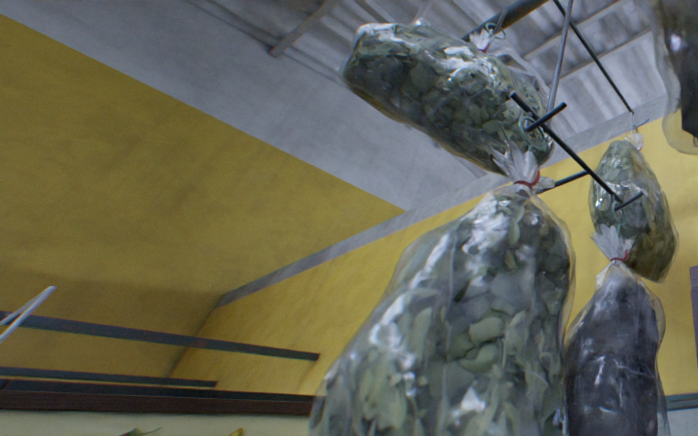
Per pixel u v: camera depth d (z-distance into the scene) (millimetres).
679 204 968
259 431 696
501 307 208
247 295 2200
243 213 2618
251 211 2660
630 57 3719
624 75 3727
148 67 2382
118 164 2172
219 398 665
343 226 3186
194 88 2554
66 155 2018
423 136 4180
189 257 2331
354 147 3446
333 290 1685
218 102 2650
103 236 2060
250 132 2772
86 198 2041
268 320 1865
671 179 1027
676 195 989
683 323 796
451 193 1612
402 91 422
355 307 1510
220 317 2231
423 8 2458
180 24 2574
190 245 2348
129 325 2062
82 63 2148
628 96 3864
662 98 1233
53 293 1879
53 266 1898
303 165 3031
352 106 3529
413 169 3954
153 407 590
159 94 2396
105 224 2076
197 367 2002
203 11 2705
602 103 3937
